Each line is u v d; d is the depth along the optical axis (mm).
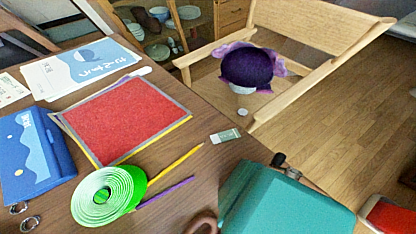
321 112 1012
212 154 218
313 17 297
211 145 226
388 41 1424
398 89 1110
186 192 193
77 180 202
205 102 269
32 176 181
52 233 172
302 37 344
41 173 182
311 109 1026
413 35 1223
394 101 1053
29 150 198
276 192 90
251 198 90
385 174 800
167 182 199
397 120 972
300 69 428
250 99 478
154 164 212
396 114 996
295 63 425
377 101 1054
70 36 1520
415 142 892
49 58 324
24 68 308
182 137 233
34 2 1384
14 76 310
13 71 318
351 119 980
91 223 153
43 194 193
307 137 917
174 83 294
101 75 296
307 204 86
